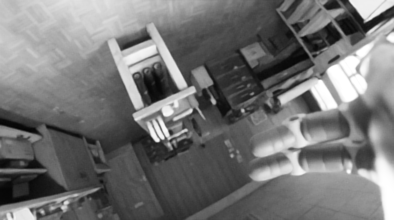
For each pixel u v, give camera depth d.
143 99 2.209
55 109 1.829
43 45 1.099
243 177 5.255
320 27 2.084
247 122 5.686
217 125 5.577
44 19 0.947
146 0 1.230
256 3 1.872
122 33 1.409
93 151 3.198
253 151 0.105
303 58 3.218
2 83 1.144
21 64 1.117
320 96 5.448
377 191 2.081
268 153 0.101
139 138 4.929
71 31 1.135
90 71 1.616
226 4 1.680
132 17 1.311
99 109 2.370
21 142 1.645
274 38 2.976
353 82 4.208
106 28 1.279
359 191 2.348
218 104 2.943
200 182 5.148
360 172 0.075
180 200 4.987
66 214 2.414
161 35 1.674
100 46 1.410
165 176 5.128
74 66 1.446
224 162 5.333
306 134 0.090
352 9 3.060
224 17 1.866
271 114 5.807
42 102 1.609
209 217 4.903
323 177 3.504
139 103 1.268
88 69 1.577
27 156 1.648
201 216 4.898
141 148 5.282
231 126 5.610
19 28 0.897
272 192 4.338
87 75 1.643
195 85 2.825
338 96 4.550
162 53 1.379
